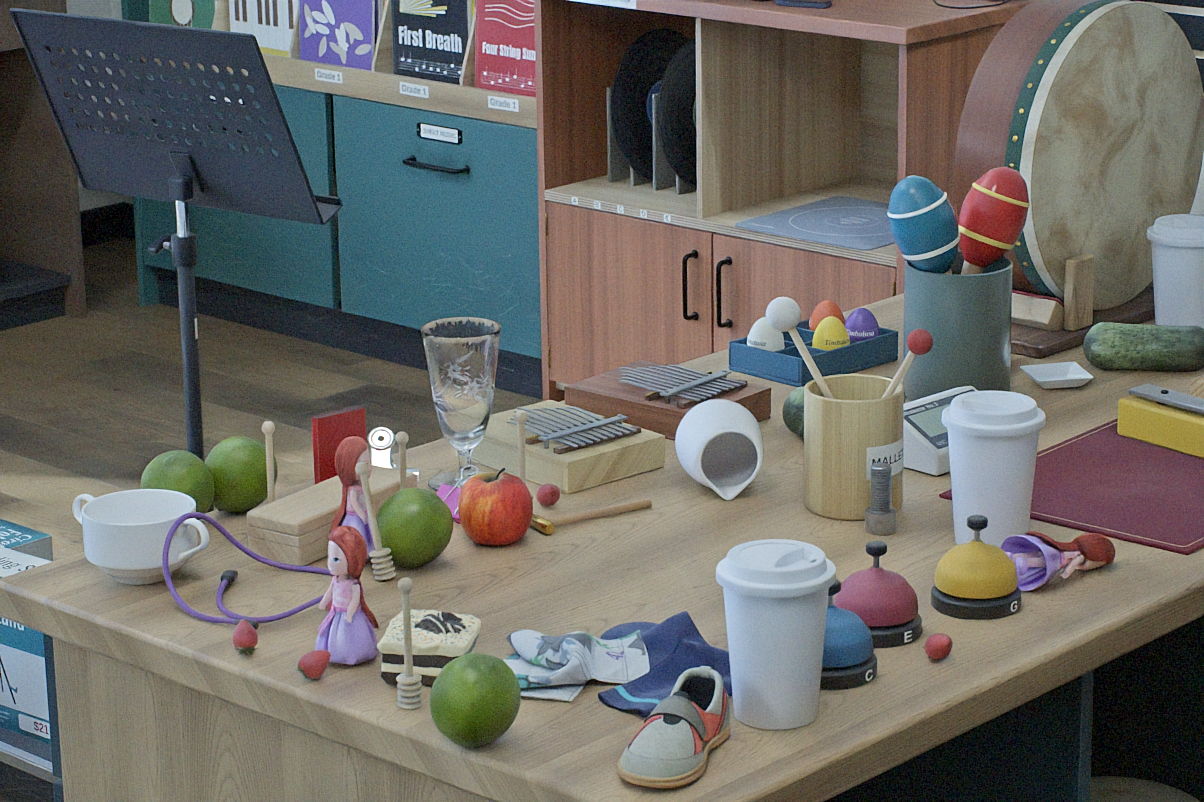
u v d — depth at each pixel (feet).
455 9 20.674
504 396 20.963
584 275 19.683
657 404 10.616
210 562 9.447
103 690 9.217
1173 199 12.156
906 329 10.933
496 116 20.387
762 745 8.002
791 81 19.326
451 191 20.851
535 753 7.974
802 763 7.884
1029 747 9.124
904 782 9.494
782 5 18.249
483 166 20.585
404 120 21.017
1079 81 11.522
